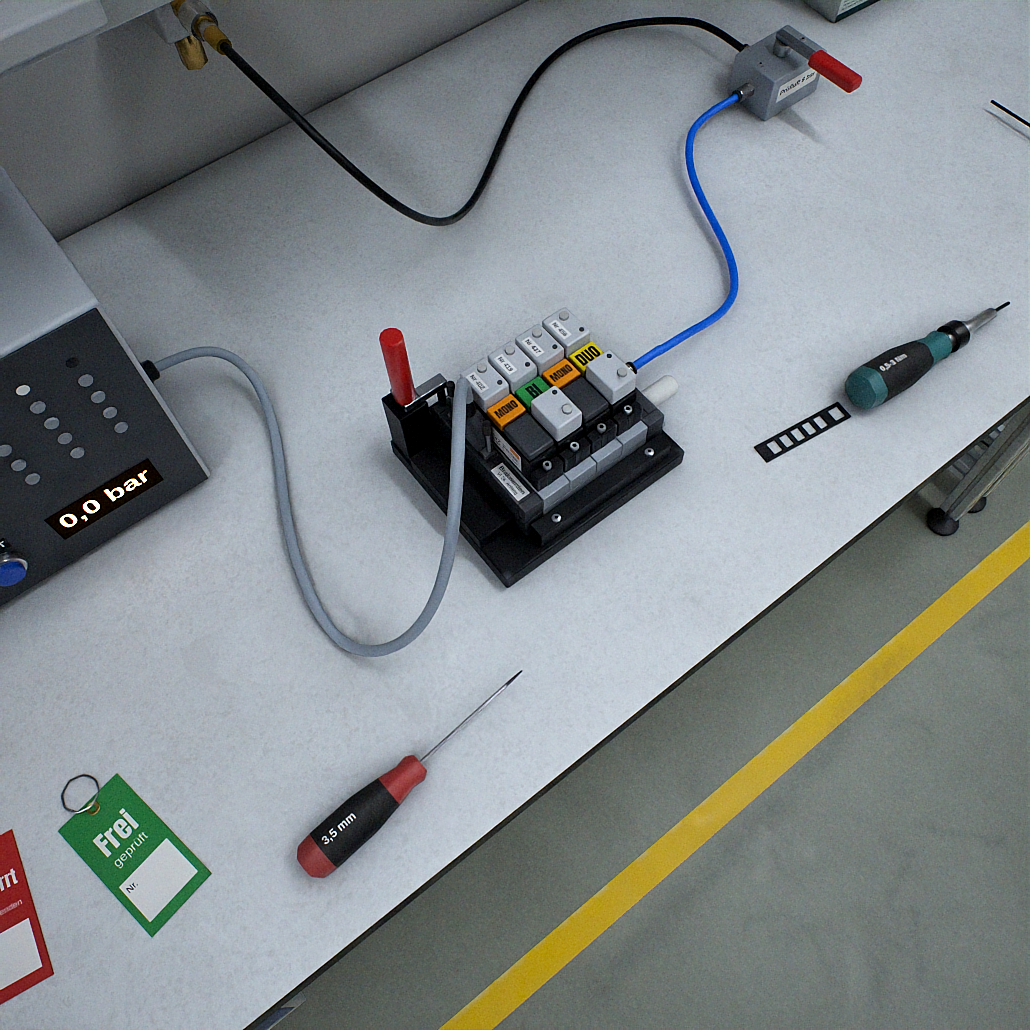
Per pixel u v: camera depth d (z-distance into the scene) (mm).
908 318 869
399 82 1049
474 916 1461
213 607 752
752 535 767
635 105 1019
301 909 643
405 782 660
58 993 623
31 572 741
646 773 1558
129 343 884
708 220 919
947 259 901
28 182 889
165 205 969
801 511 777
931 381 834
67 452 672
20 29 445
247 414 841
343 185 975
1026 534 1743
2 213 636
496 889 1479
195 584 762
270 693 716
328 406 842
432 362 862
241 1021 611
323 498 797
